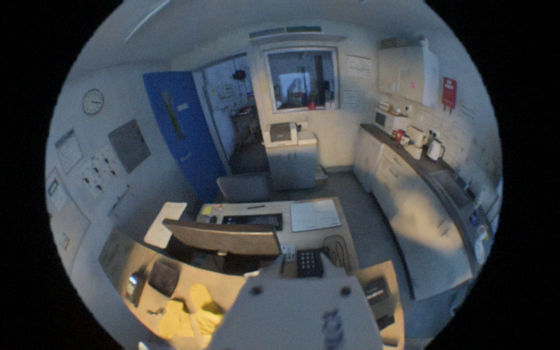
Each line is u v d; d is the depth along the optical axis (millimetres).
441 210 429
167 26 396
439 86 411
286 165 1715
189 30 635
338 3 419
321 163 2127
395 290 201
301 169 1741
